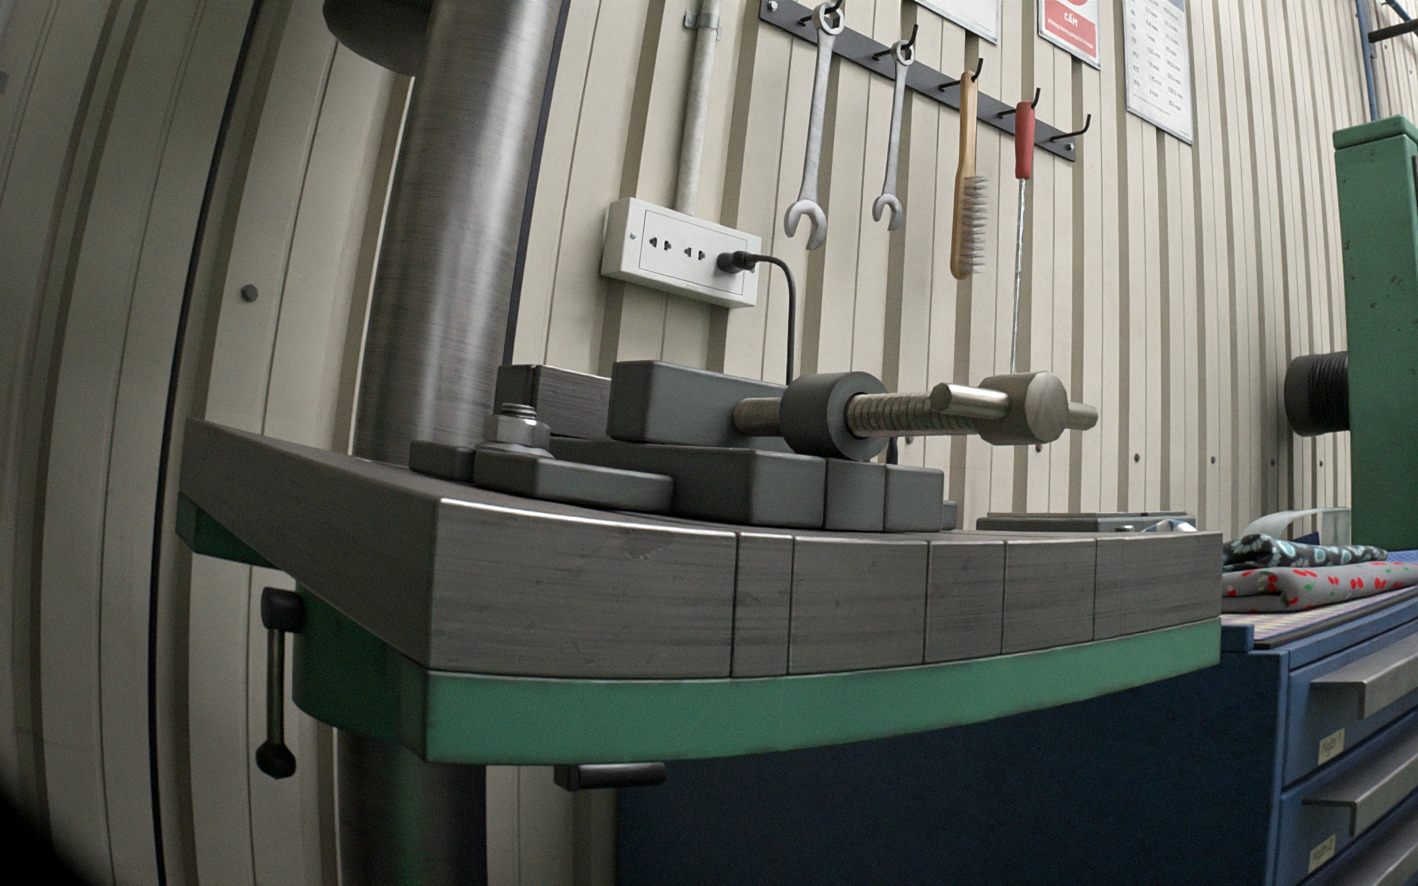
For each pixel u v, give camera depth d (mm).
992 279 1374
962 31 1467
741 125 1139
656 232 967
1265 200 2083
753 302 1030
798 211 1093
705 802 675
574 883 706
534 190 604
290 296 718
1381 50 3026
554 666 171
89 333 578
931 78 1381
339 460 270
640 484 284
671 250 974
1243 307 1896
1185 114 1895
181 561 582
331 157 779
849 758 611
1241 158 2042
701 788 683
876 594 237
